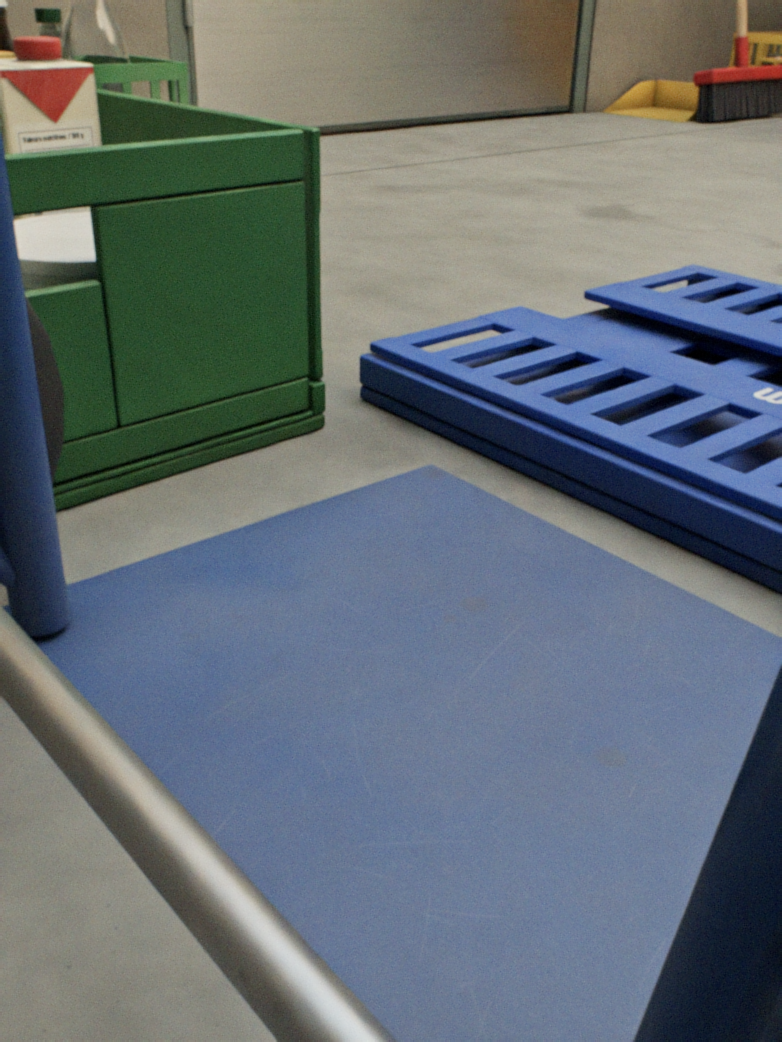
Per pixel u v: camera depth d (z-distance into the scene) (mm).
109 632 452
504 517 562
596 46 2353
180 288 569
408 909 321
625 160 1767
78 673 425
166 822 215
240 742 389
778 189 1541
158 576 496
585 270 1078
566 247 1171
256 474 618
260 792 365
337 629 460
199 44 1728
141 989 302
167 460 608
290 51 1846
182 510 574
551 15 2237
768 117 2411
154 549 535
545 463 606
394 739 393
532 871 336
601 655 447
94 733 239
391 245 1162
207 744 388
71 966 309
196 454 619
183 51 1707
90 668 428
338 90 1944
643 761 386
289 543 529
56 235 621
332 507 567
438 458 644
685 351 780
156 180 536
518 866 338
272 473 620
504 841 348
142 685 419
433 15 2027
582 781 375
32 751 394
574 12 2279
